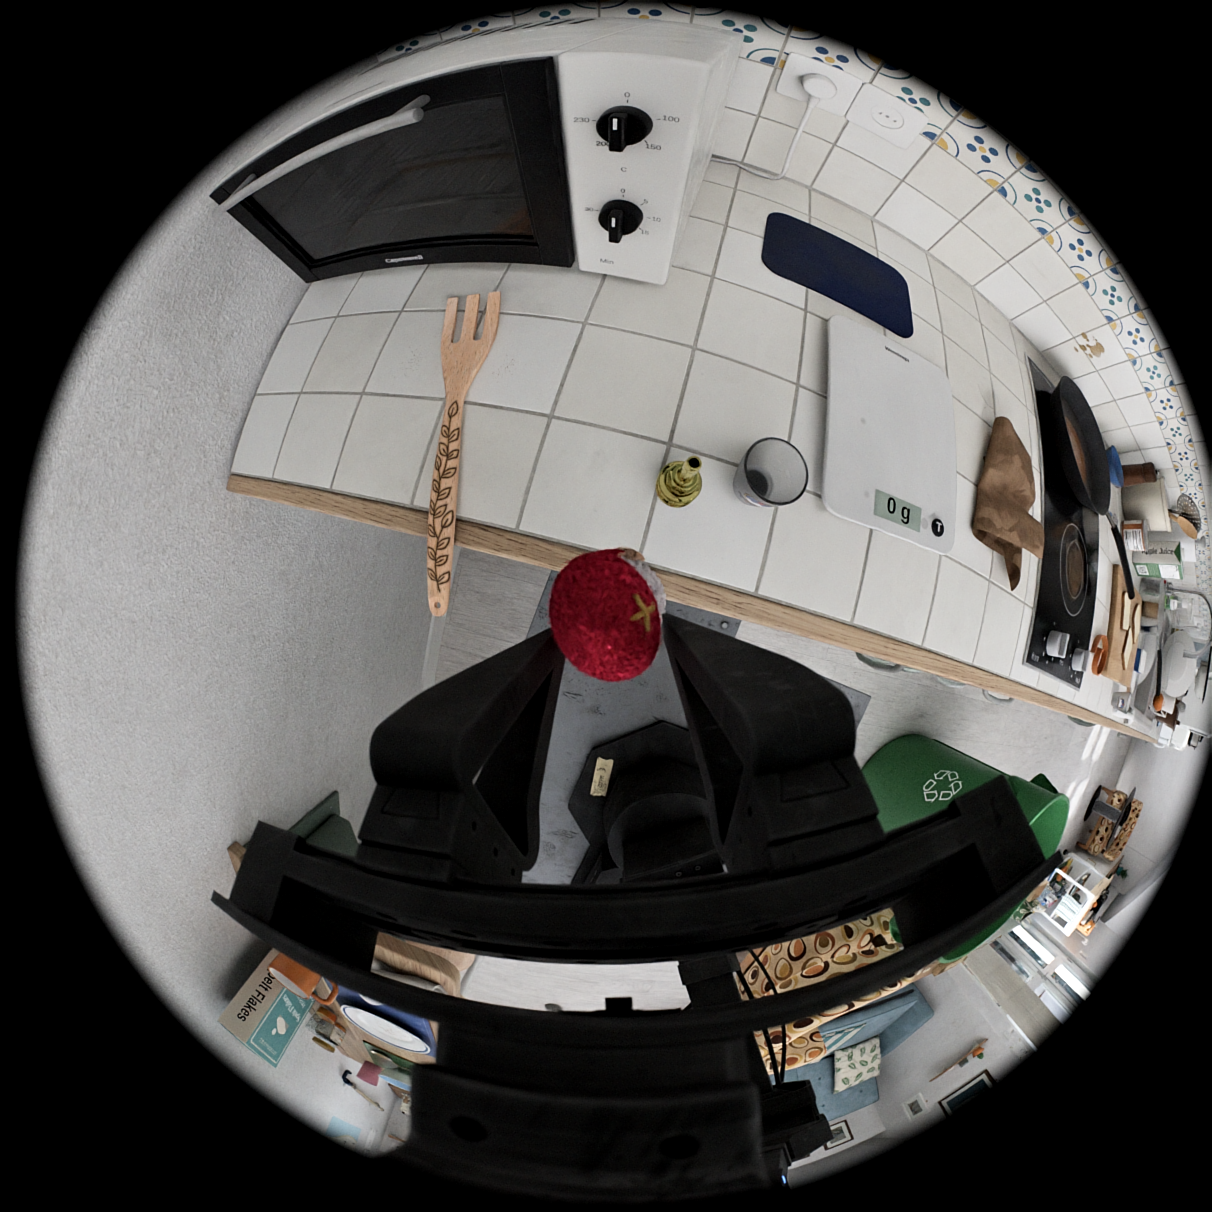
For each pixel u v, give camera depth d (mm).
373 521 306
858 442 293
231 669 369
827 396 293
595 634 94
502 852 72
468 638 1217
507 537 311
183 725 267
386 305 288
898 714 1277
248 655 406
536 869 455
